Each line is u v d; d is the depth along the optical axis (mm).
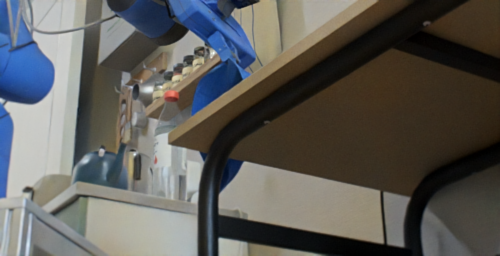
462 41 982
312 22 1911
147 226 1748
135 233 1726
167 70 2501
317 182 1733
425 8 874
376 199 1565
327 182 1704
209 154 1174
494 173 1344
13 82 1493
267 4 1988
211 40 1287
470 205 1368
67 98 2653
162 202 1790
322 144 1246
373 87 1084
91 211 1695
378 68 1038
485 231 1327
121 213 1729
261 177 1915
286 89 1053
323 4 1892
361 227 1579
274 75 1049
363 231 1572
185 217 1808
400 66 1034
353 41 973
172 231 1775
